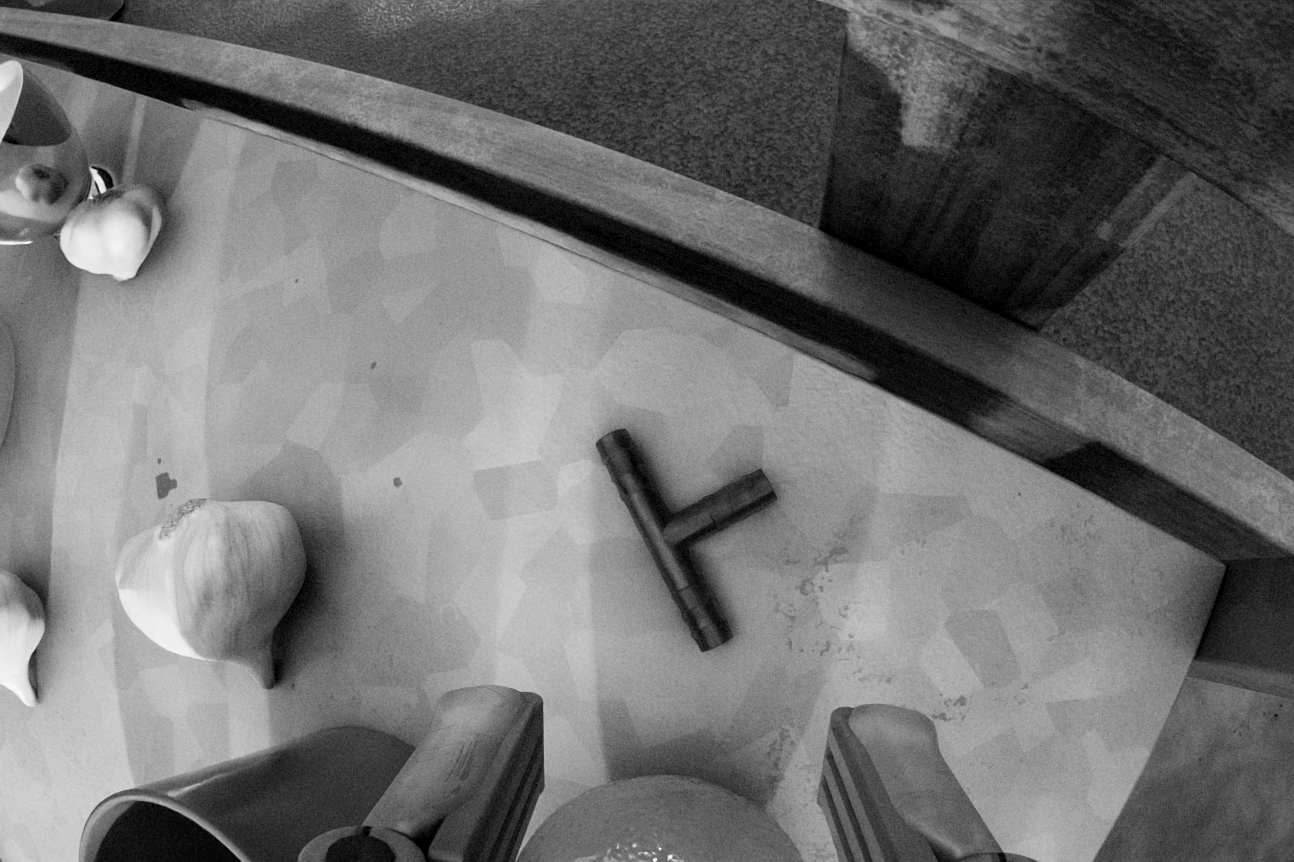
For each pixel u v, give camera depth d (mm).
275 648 226
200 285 257
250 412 243
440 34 1179
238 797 136
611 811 154
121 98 292
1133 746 183
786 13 1092
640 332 228
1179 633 187
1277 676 141
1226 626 176
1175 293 925
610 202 375
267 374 244
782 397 218
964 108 216
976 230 284
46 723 235
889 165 274
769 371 220
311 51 1224
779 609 207
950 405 390
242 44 1267
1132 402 320
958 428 209
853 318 348
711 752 202
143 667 232
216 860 175
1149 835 788
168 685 229
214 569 177
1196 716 812
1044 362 330
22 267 283
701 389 222
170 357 253
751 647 206
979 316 339
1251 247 916
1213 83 107
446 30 1179
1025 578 199
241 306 252
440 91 1152
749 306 405
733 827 151
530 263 237
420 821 61
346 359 240
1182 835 777
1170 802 792
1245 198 128
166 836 155
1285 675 137
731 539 213
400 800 65
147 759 225
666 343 226
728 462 217
